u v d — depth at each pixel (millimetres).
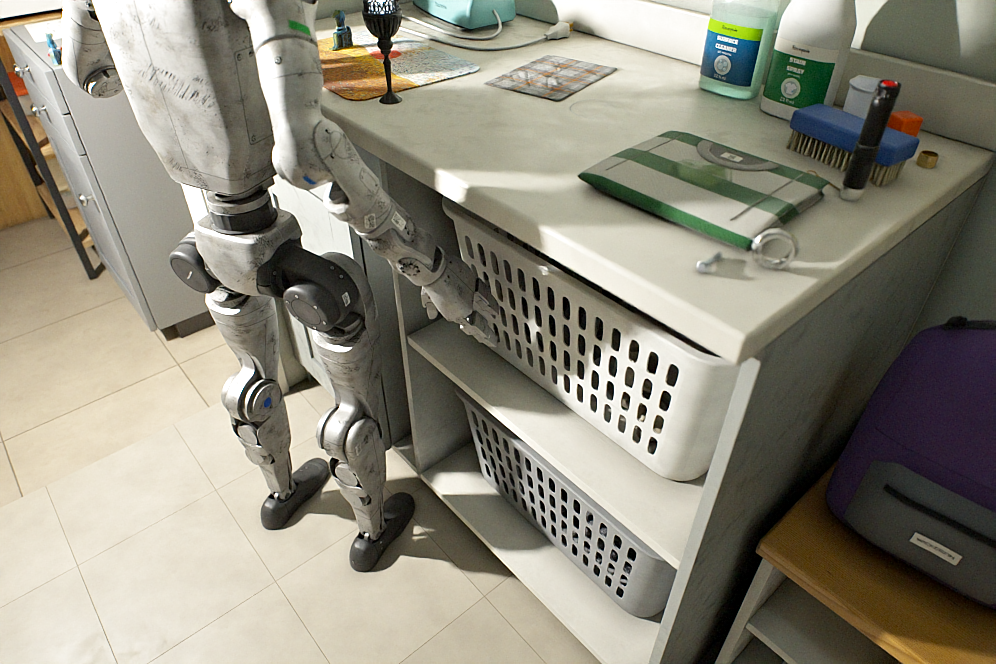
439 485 1410
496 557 1392
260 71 700
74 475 1559
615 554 1197
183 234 1812
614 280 640
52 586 1334
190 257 1024
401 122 915
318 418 1707
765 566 934
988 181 875
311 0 729
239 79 767
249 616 1289
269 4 681
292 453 1615
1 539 1420
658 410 861
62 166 1915
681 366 779
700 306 581
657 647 962
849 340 789
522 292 977
